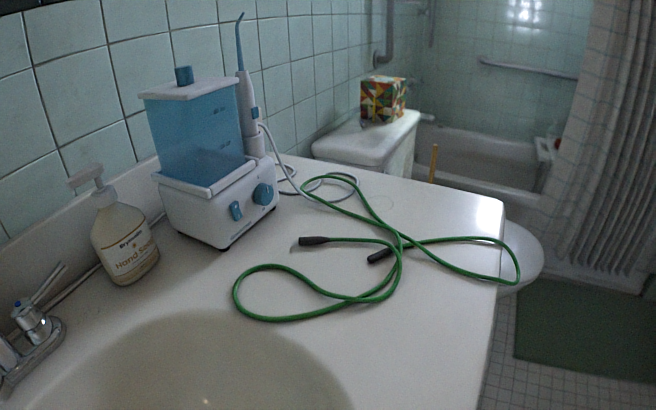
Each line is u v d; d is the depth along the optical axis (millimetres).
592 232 1175
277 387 331
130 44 382
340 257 410
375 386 261
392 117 994
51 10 264
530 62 1614
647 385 825
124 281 353
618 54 869
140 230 363
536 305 1261
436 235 441
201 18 479
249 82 402
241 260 407
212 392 353
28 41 253
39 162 307
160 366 335
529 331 1151
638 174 969
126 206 351
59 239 333
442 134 2001
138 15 377
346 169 617
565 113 1649
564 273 1383
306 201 524
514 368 1027
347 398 253
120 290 354
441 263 389
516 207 1366
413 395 251
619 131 960
